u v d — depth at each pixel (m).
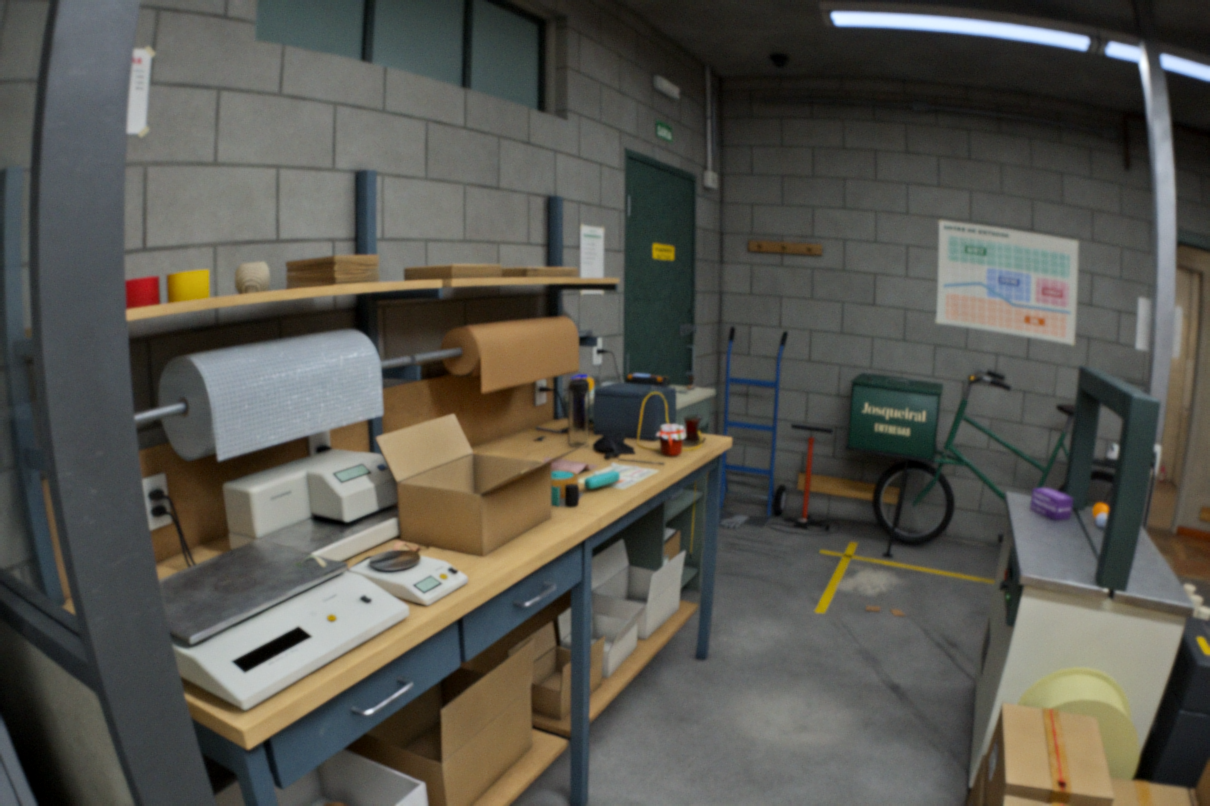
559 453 2.466
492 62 2.437
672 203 3.807
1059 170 3.350
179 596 1.162
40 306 0.537
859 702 2.661
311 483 1.623
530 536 1.705
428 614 1.318
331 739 1.161
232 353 1.659
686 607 2.920
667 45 3.441
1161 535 4.481
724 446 2.664
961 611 3.381
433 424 1.790
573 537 1.737
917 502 4.088
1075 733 1.442
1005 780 1.330
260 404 1.771
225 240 1.557
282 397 1.832
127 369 0.641
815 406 4.613
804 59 3.573
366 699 1.228
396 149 1.982
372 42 1.891
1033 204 3.514
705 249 4.342
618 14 2.932
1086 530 2.084
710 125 4.071
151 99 1.252
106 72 0.513
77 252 0.556
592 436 2.719
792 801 2.143
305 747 1.108
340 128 1.773
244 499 1.511
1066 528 2.095
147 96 1.240
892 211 3.975
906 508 4.508
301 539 1.527
